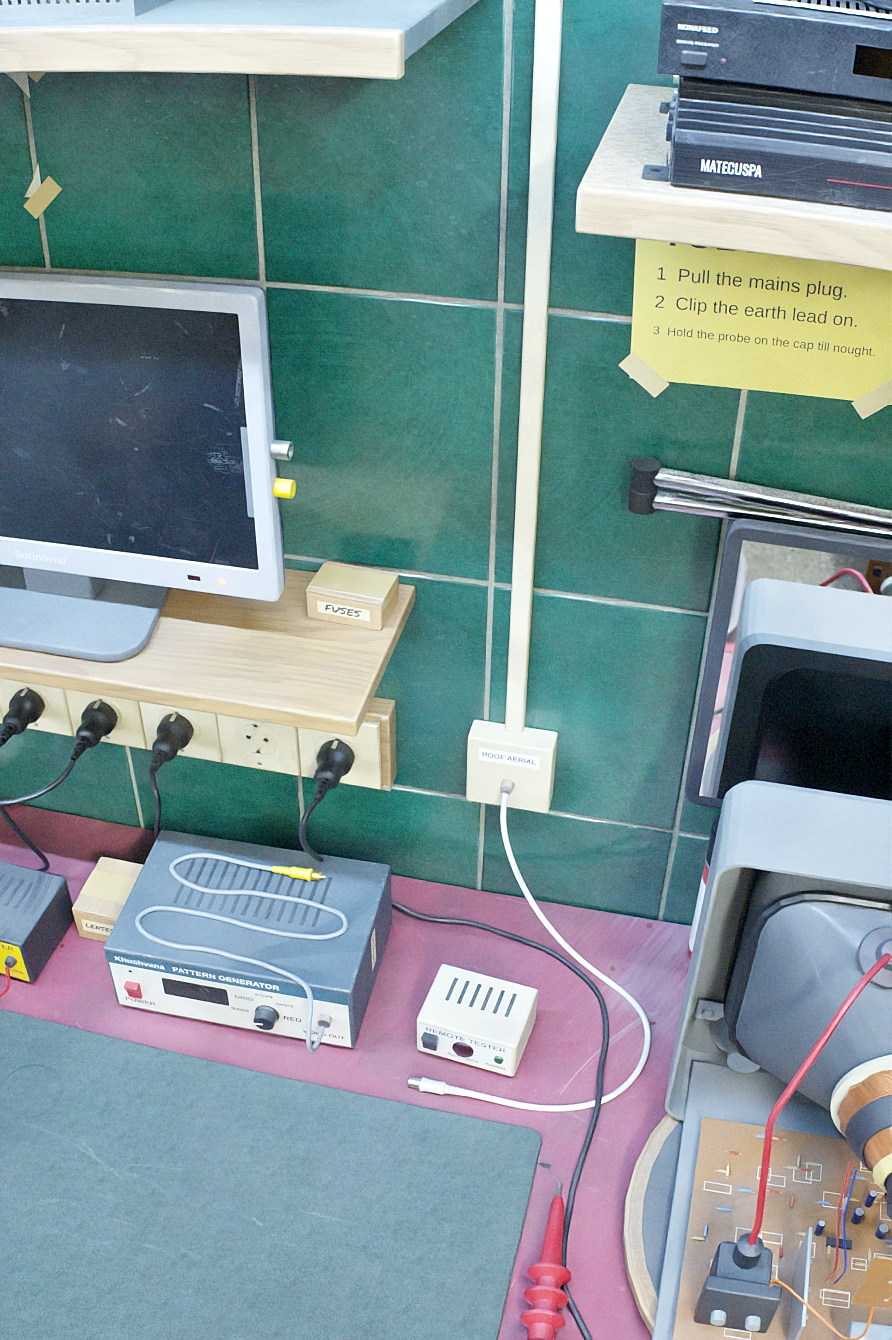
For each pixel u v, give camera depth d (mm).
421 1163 1191
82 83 1003
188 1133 1210
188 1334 1053
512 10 902
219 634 1177
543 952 1400
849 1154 1135
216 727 1364
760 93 706
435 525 1192
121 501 1101
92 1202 1148
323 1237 1130
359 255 1048
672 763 1298
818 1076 1005
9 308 1008
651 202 704
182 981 1280
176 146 1022
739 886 1103
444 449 1142
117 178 1050
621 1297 1094
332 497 1199
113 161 1041
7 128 1040
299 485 1199
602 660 1241
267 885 1342
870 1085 948
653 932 1421
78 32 711
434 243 1027
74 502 1113
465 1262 1113
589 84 922
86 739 1347
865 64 666
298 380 1132
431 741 1353
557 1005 1345
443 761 1366
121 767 1486
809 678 1097
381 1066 1286
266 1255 1114
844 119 691
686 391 1056
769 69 678
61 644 1145
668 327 1025
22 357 1033
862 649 1067
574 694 1274
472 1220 1145
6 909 1346
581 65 914
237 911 1314
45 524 1135
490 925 1429
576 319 1041
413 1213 1150
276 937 1289
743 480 1093
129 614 1180
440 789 1391
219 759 1390
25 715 1373
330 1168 1185
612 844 1384
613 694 1263
